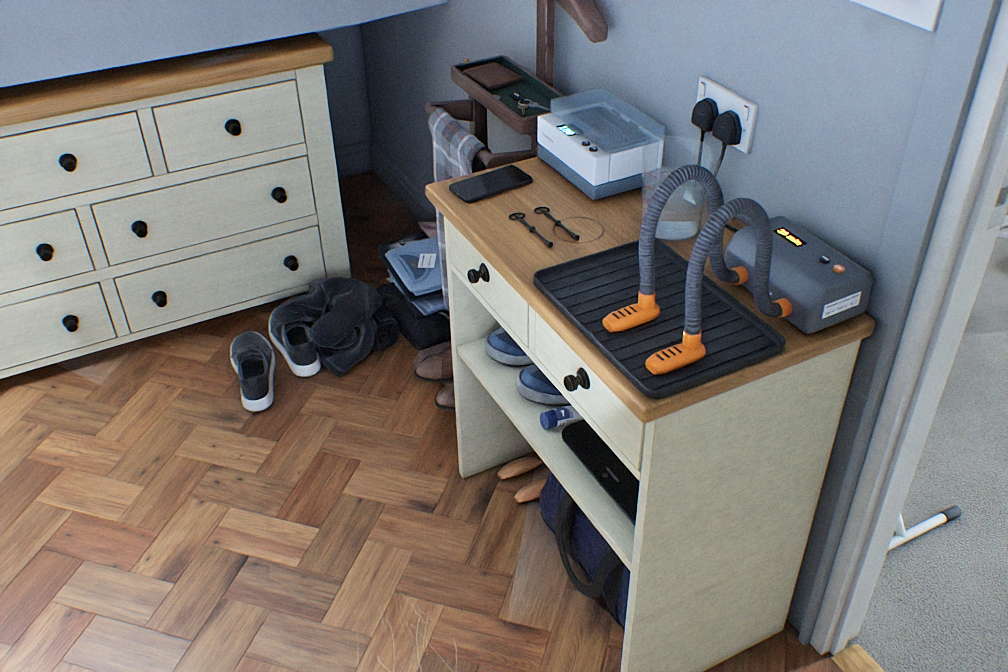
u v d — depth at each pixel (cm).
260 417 243.8
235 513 217.5
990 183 123.2
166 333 273.4
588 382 146.7
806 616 183.5
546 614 194.2
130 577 203.2
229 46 231.1
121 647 189.3
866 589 178.9
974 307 278.3
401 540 210.4
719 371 131.8
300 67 239.9
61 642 190.4
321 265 277.0
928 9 119.9
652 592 157.3
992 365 256.7
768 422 146.1
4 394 252.5
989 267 295.2
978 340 265.6
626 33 182.5
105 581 202.5
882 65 130.1
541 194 175.9
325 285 257.2
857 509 162.7
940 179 125.3
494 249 160.7
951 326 138.4
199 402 248.8
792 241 145.0
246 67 233.1
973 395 246.9
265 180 254.2
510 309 167.0
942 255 130.6
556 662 185.3
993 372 254.3
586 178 171.9
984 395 246.9
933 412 153.0
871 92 133.2
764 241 129.8
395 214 326.7
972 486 221.2
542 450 175.7
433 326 265.5
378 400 248.5
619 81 189.6
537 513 216.3
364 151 347.7
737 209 124.1
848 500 162.8
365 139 346.7
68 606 197.5
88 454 233.7
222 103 237.5
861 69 133.6
